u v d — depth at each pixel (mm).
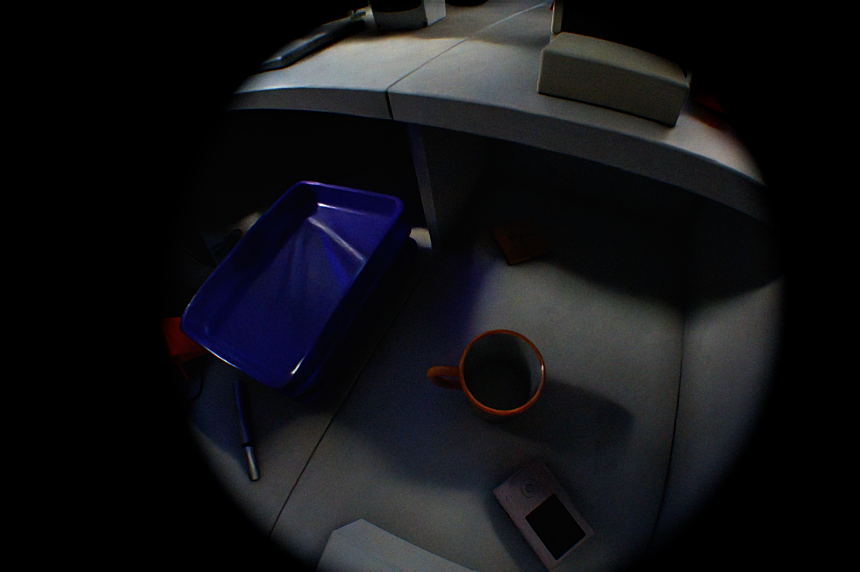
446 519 267
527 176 529
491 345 296
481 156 462
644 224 471
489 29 324
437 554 250
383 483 286
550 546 234
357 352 364
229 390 337
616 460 290
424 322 384
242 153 653
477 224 478
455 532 261
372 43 310
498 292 406
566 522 244
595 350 357
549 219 480
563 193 514
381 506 274
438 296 405
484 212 492
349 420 320
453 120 223
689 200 425
